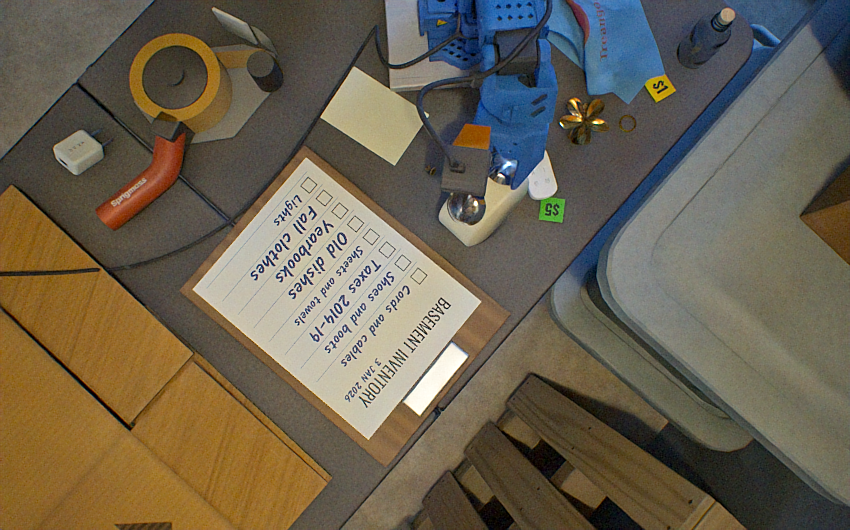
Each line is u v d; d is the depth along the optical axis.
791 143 0.745
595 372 1.470
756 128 0.748
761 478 1.000
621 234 0.727
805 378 0.721
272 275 0.788
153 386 0.763
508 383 1.469
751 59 1.136
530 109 0.566
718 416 1.086
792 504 0.894
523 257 0.793
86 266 0.777
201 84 0.762
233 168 0.806
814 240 0.736
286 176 0.801
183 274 0.794
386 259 0.789
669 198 0.730
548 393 1.324
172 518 0.753
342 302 0.784
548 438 1.215
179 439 0.759
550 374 1.470
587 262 1.103
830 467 0.700
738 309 0.727
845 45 0.758
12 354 0.767
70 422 0.759
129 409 0.760
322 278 0.787
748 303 0.729
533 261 0.792
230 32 0.824
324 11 0.825
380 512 1.443
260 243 0.792
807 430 0.704
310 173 0.800
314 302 0.785
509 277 0.790
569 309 1.095
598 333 1.091
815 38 0.747
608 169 0.803
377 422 0.770
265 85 0.787
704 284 0.730
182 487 0.756
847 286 0.730
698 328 0.715
